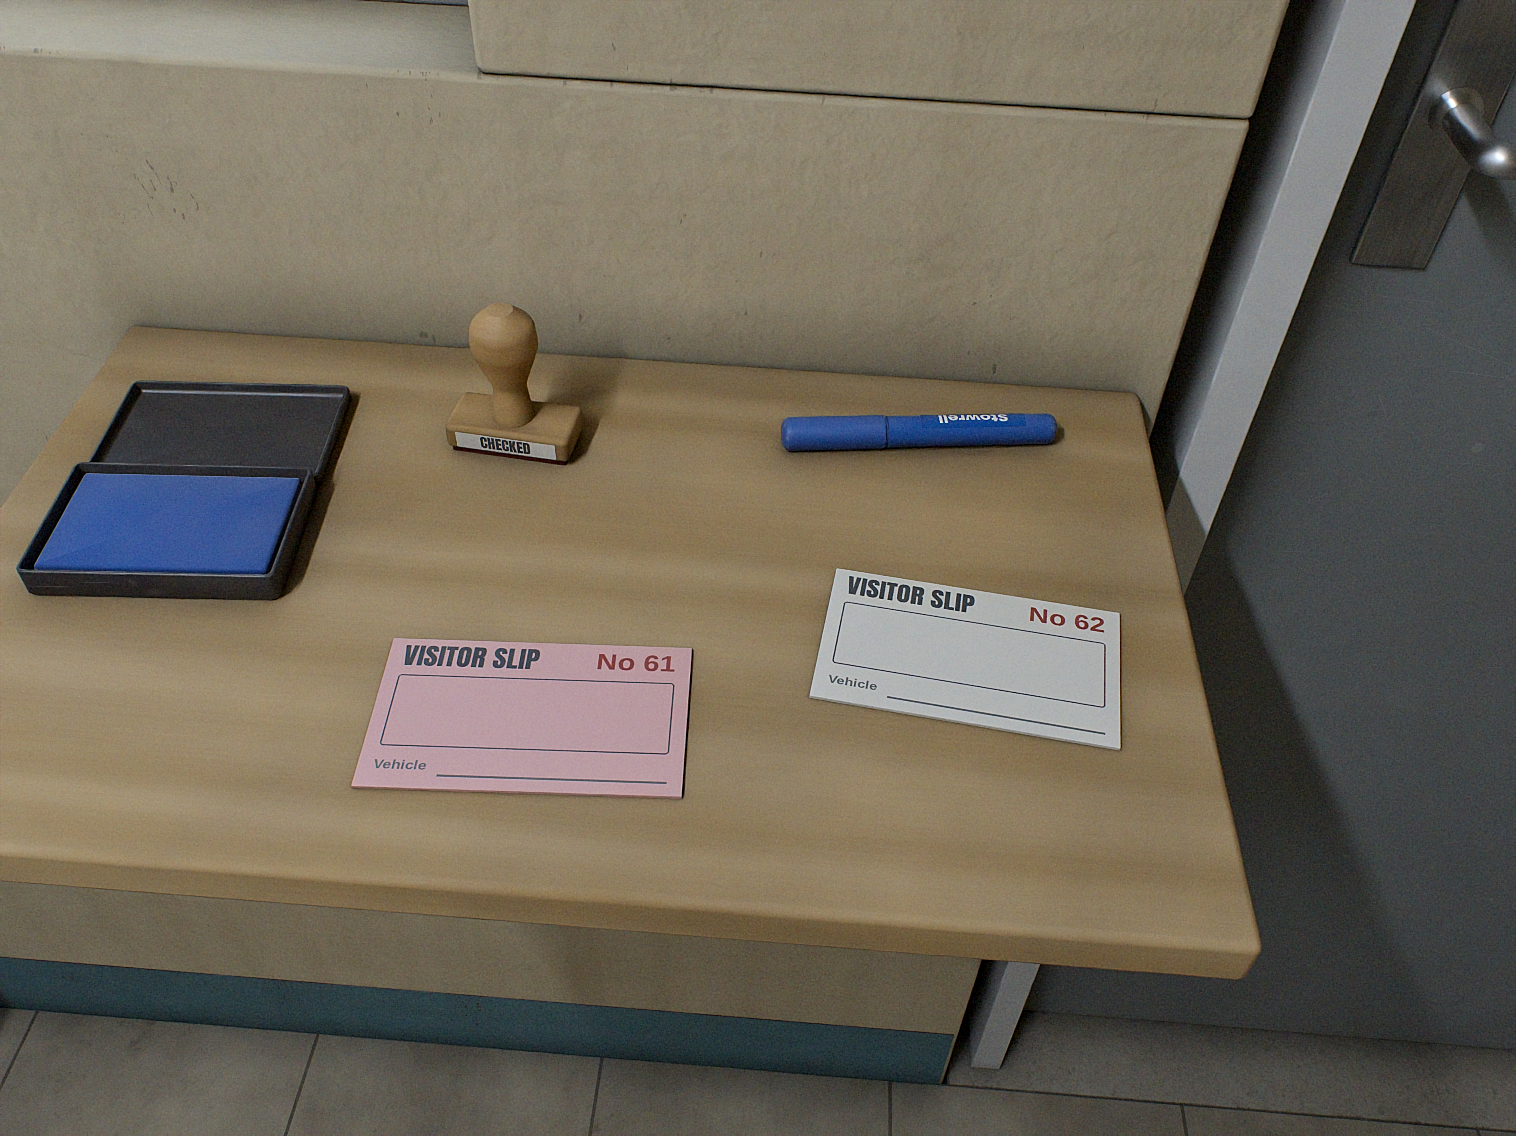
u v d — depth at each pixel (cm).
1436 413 78.6
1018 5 55.0
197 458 62.0
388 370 67.8
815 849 48.0
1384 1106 132.3
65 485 58.5
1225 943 45.8
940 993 118.7
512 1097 130.4
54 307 70.0
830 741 51.6
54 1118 127.6
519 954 119.1
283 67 59.4
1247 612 92.1
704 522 60.3
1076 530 60.7
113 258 67.5
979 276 64.5
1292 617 92.2
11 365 73.2
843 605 56.6
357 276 67.2
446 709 51.9
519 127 60.6
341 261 66.6
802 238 63.7
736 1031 127.1
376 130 61.2
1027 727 52.1
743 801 49.4
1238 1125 130.5
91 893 116.7
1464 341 74.9
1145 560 59.4
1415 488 82.9
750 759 50.8
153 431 63.3
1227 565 89.0
